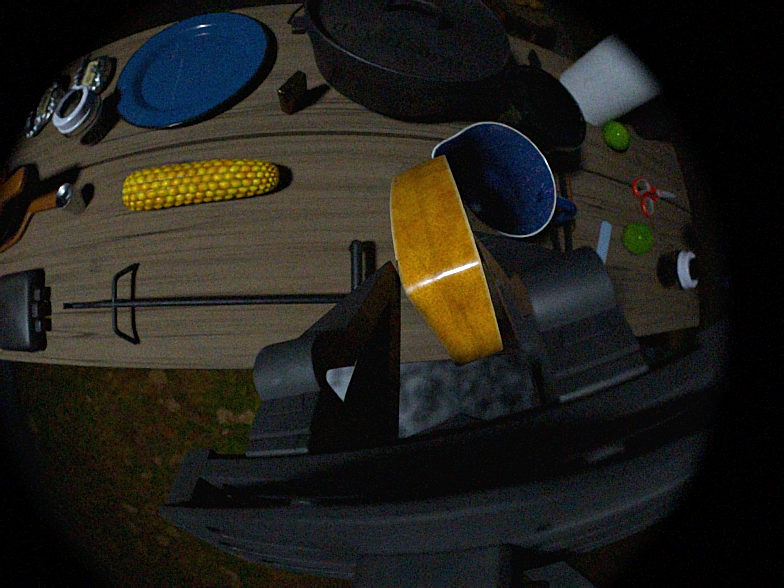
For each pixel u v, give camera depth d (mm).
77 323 339
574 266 61
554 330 62
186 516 62
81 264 338
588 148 427
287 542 60
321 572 78
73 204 307
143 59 321
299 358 85
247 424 1130
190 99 349
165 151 351
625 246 422
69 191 298
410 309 391
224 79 354
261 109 365
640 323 446
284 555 72
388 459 61
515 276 72
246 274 368
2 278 285
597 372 50
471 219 249
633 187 436
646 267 447
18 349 295
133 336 351
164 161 351
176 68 343
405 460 59
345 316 109
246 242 367
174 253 357
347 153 379
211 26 336
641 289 445
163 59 339
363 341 108
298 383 85
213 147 359
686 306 473
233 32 343
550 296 62
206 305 334
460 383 513
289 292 374
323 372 86
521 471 54
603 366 50
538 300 63
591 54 318
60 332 335
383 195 385
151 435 1081
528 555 51
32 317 303
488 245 110
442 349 397
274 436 79
